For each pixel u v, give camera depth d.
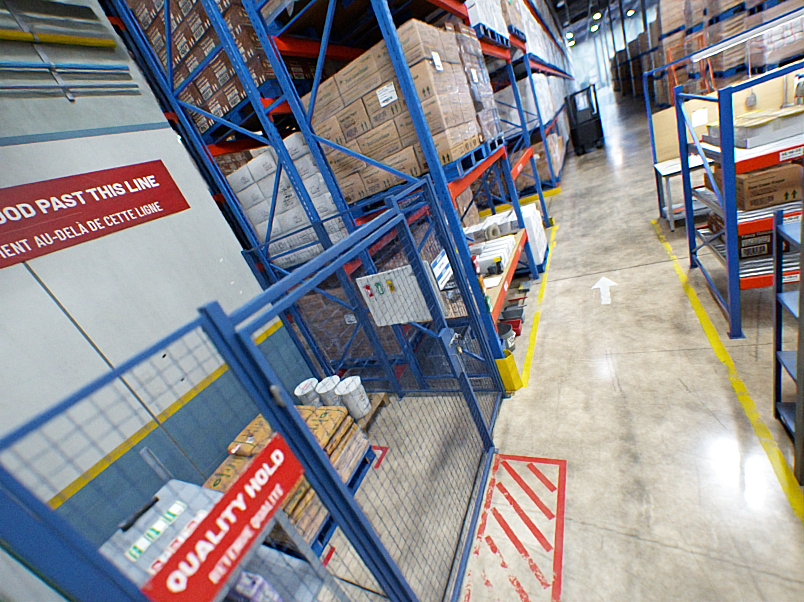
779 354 2.014
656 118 4.915
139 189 3.163
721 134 2.325
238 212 3.826
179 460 3.113
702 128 4.765
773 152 2.261
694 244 3.870
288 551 2.770
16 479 0.702
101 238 2.877
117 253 2.955
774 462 2.002
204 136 3.745
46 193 2.630
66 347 2.600
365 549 1.485
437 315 2.356
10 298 2.398
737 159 2.406
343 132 3.053
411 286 3.107
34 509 0.716
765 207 2.647
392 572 1.565
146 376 2.998
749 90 4.408
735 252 2.606
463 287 2.881
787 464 1.969
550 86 11.658
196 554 0.945
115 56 3.165
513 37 6.839
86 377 2.669
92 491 2.602
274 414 1.215
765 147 2.433
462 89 3.201
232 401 3.599
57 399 2.518
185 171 3.546
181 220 3.440
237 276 3.857
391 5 3.206
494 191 10.340
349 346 4.184
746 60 7.325
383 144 2.952
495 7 5.331
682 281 3.826
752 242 2.849
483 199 10.599
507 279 3.798
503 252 3.976
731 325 2.857
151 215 3.214
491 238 4.753
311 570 1.511
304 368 4.451
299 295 1.334
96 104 2.987
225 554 1.007
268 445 1.173
